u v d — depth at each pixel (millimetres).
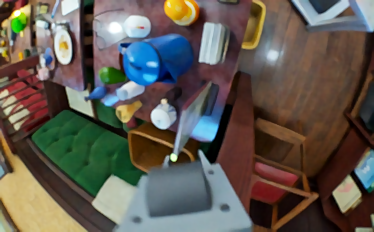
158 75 354
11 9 1843
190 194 87
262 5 627
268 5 774
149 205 86
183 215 84
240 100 563
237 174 263
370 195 541
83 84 733
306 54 808
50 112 1132
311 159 1077
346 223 637
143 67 333
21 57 948
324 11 492
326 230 677
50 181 787
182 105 566
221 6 379
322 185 956
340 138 905
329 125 914
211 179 122
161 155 915
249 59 973
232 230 67
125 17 492
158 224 79
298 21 742
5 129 723
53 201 689
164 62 344
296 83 912
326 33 691
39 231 498
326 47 729
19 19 657
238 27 389
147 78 350
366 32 521
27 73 1485
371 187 523
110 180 796
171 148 968
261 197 779
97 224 665
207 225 72
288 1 711
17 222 458
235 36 404
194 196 87
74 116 1191
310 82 868
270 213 853
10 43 1043
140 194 115
